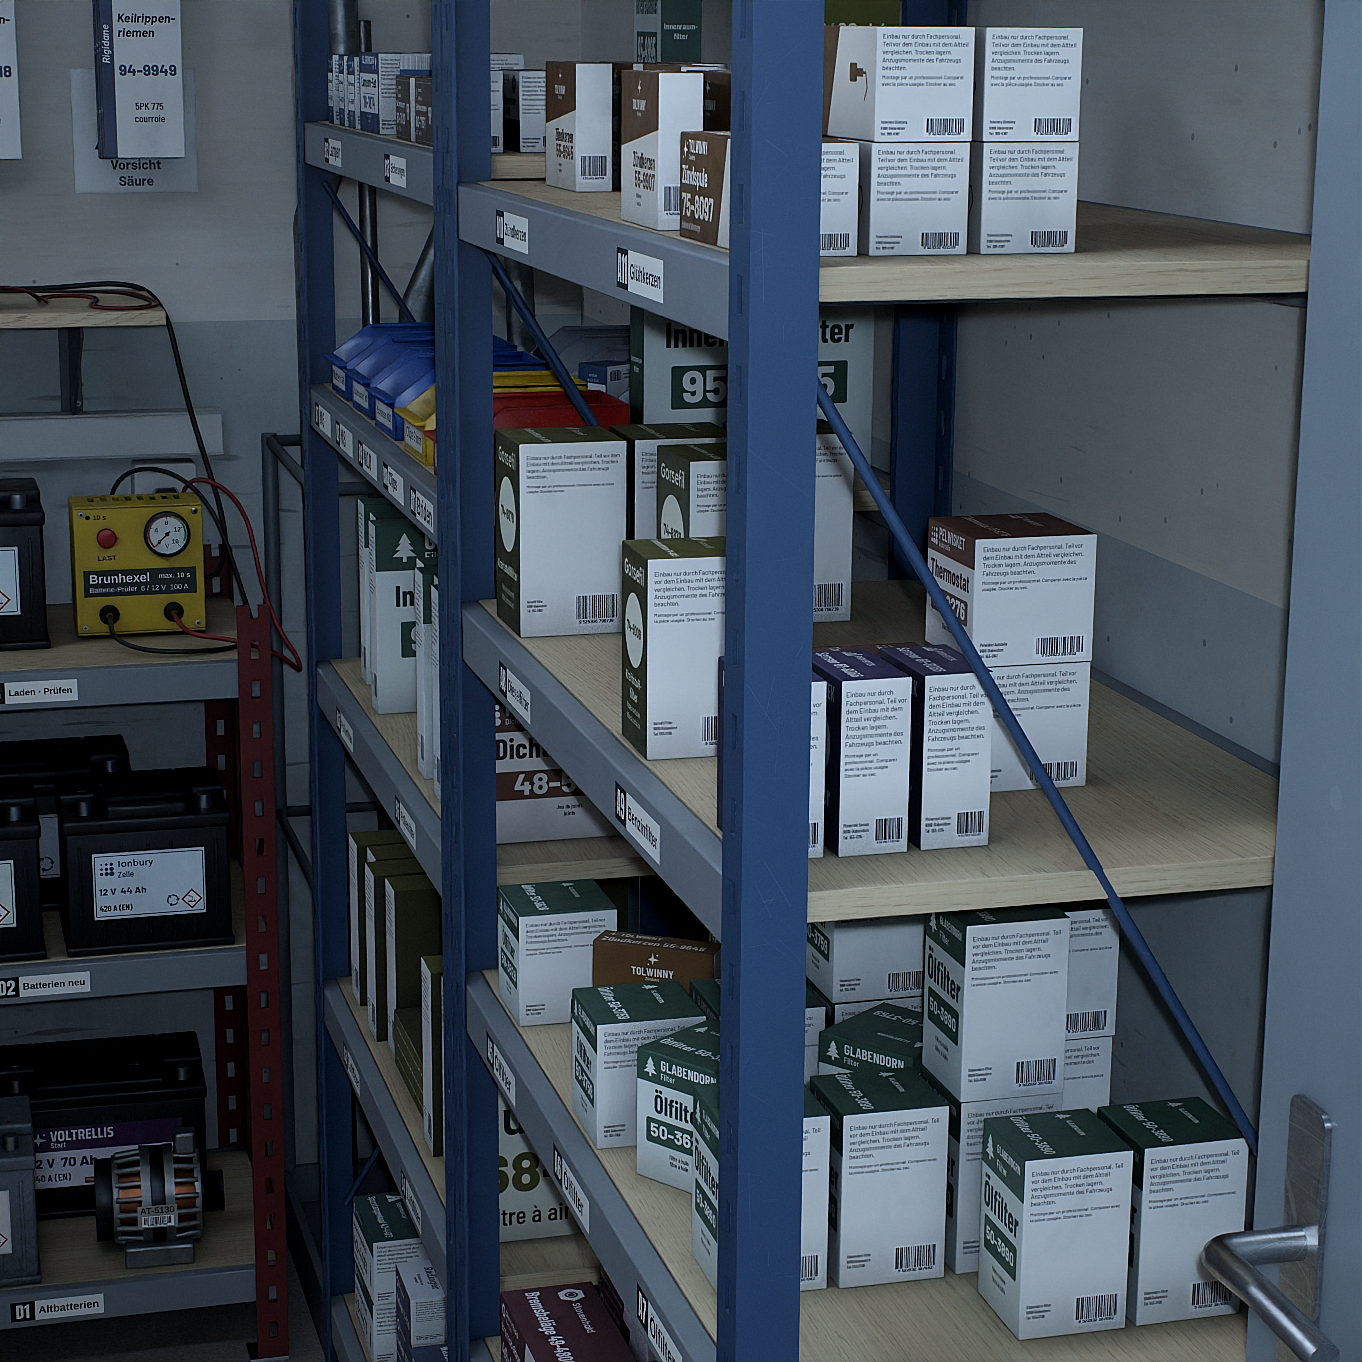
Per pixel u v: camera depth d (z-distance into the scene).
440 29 2.327
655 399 2.571
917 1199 1.878
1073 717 1.833
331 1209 3.481
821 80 1.508
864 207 1.616
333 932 3.401
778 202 1.517
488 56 2.330
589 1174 2.066
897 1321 1.833
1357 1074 1.443
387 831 3.324
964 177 1.615
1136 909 2.186
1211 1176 1.818
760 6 1.490
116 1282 3.538
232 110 3.667
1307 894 1.487
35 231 3.634
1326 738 1.458
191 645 3.482
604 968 2.280
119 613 3.505
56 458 3.669
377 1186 4.035
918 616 2.375
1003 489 2.404
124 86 3.486
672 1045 2.044
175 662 3.393
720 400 2.593
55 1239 3.660
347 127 2.989
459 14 2.316
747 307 1.529
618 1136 2.110
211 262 3.703
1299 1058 1.506
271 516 3.765
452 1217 2.578
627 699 1.948
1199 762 1.909
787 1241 1.660
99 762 3.674
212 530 3.783
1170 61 2.047
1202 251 1.665
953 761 1.692
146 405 3.722
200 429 3.709
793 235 1.523
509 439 2.276
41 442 3.657
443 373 2.395
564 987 2.368
